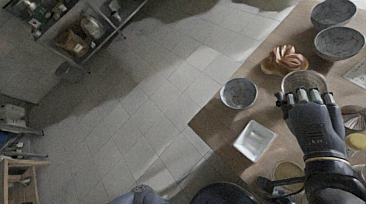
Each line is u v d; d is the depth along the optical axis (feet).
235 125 1.899
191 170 4.571
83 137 6.783
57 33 8.313
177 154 4.925
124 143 5.854
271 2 6.168
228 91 2.038
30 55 8.101
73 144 6.823
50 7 7.560
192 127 2.093
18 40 7.521
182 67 6.419
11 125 6.946
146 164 5.168
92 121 7.009
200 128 2.046
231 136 1.862
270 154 1.642
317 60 1.874
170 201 4.415
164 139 5.315
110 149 5.971
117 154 5.755
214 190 3.391
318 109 0.909
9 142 7.317
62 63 8.420
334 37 1.826
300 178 0.861
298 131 0.950
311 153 0.844
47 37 6.745
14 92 8.512
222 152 1.822
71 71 8.217
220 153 1.826
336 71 1.749
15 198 5.922
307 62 1.792
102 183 5.467
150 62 7.282
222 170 4.271
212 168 4.383
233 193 3.243
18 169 6.369
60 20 6.602
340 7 1.923
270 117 1.795
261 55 2.176
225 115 1.998
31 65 8.348
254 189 1.565
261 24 5.890
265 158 1.643
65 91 8.899
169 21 8.119
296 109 0.983
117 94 7.169
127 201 1.305
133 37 8.717
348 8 1.859
